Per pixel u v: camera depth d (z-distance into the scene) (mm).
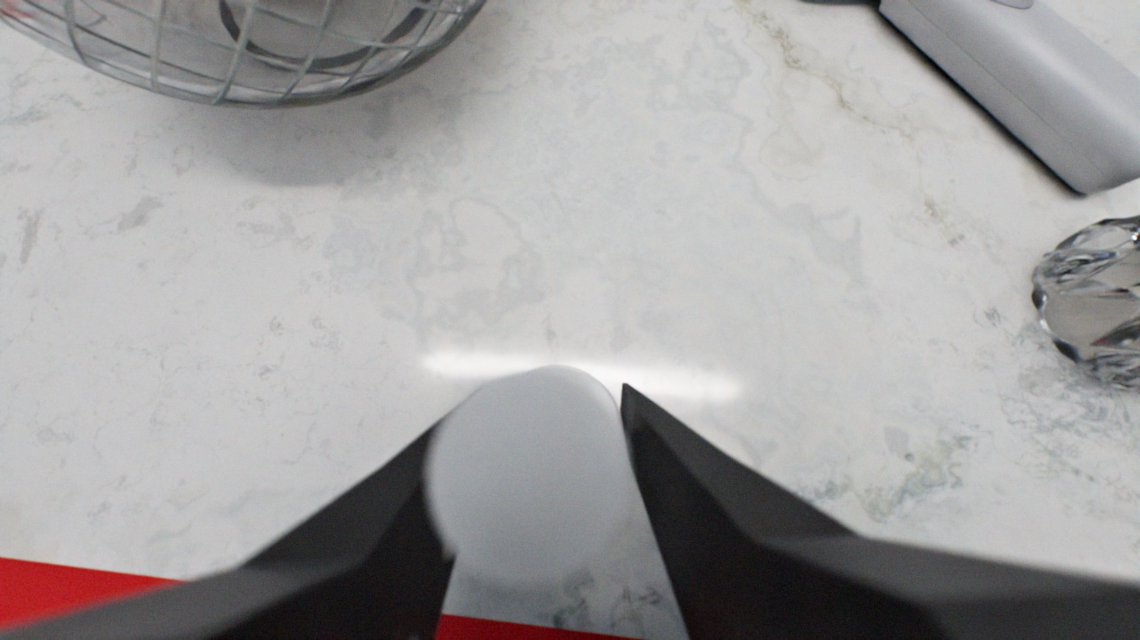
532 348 127
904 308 129
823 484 114
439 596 70
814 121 150
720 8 168
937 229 137
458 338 128
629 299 131
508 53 162
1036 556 108
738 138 149
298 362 126
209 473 117
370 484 60
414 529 59
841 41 162
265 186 146
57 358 128
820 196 141
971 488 113
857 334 126
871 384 122
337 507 55
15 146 153
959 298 129
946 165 144
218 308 132
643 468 85
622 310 130
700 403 121
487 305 131
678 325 128
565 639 104
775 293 131
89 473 118
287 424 121
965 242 135
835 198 141
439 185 145
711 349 126
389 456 118
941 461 115
